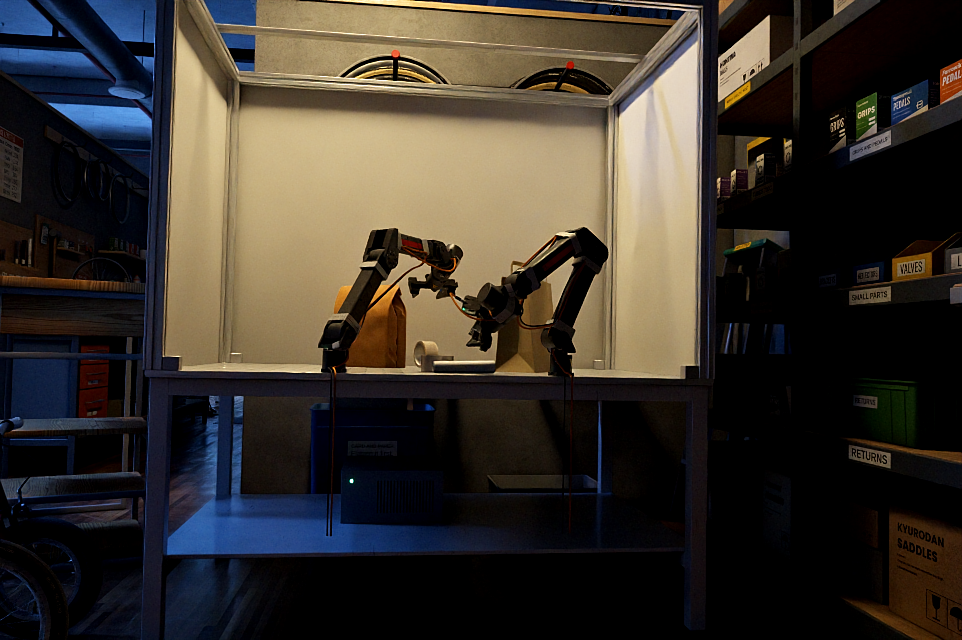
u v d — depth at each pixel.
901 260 1.889
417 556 2.888
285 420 3.500
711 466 2.990
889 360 2.582
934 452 1.778
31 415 4.368
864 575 2.060
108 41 6.294
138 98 7.224
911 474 1.776
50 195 5.405
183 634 2.065
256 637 2.055
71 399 4.367
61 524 2.033
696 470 2.131
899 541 1.913
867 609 1.954
